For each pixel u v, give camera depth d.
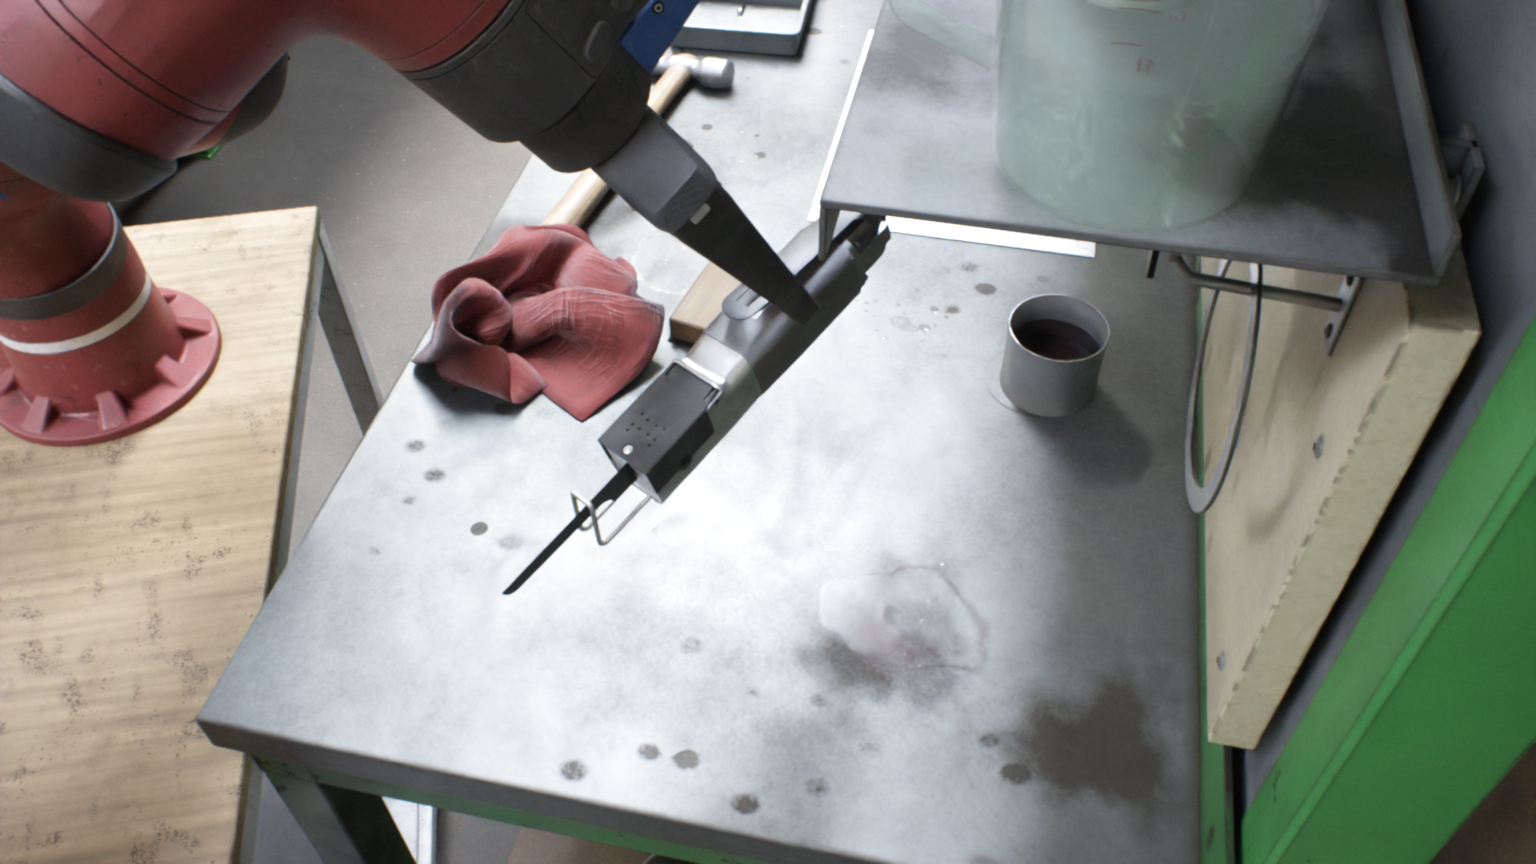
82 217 1.047
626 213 1.153
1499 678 0.489
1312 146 0.464
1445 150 0.473
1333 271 0.420
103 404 1.125
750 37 1.323
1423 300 0.458
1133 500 0.917
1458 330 0.448
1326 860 0.619
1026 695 0.808
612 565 0.882
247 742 0.808
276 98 0.988
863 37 1.359
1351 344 0.520
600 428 0.971
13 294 1.030
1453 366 0.460
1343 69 0.500
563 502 0.921
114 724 0.931
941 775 0.771
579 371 1.006
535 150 0.543
